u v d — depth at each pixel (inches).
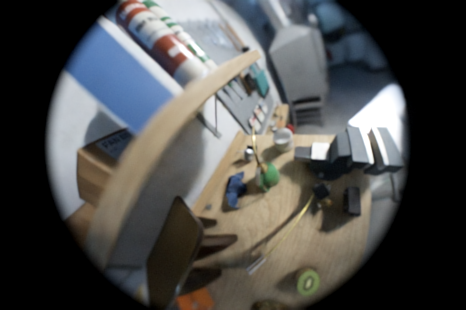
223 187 16.97
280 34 18.30
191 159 15.53
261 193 11.65
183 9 8.35
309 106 34.80
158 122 2.27
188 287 2.95
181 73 3.44
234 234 9.13
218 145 19.15
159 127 2.30
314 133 39.51
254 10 28.55
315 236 4.54
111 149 3.08
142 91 2.10
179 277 2.76
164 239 6.32
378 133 2.38
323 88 23.45
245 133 24.62
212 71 3.24
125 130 4.78
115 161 3.03
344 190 5.00
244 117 22.69
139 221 9.06
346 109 29.30
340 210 4.36
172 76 3.60
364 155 2.92
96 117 5.50
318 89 25.20
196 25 10.92
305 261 3.52
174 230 6.44
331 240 3.39
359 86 24.91
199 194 16.80
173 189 13.45
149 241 9.40
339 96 35.38
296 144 12.42
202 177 17.13
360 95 23.68
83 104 3.97
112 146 3.22
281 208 8.66
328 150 6.48
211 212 14.56
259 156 16.18
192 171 15.74
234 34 16.70
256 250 6.77
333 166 5.85
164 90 2.58
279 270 4.07
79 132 4.06
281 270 3.98
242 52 20.96
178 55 2.87
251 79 19.58
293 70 25.72
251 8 26.14
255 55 5.35
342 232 3.16
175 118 2.60
